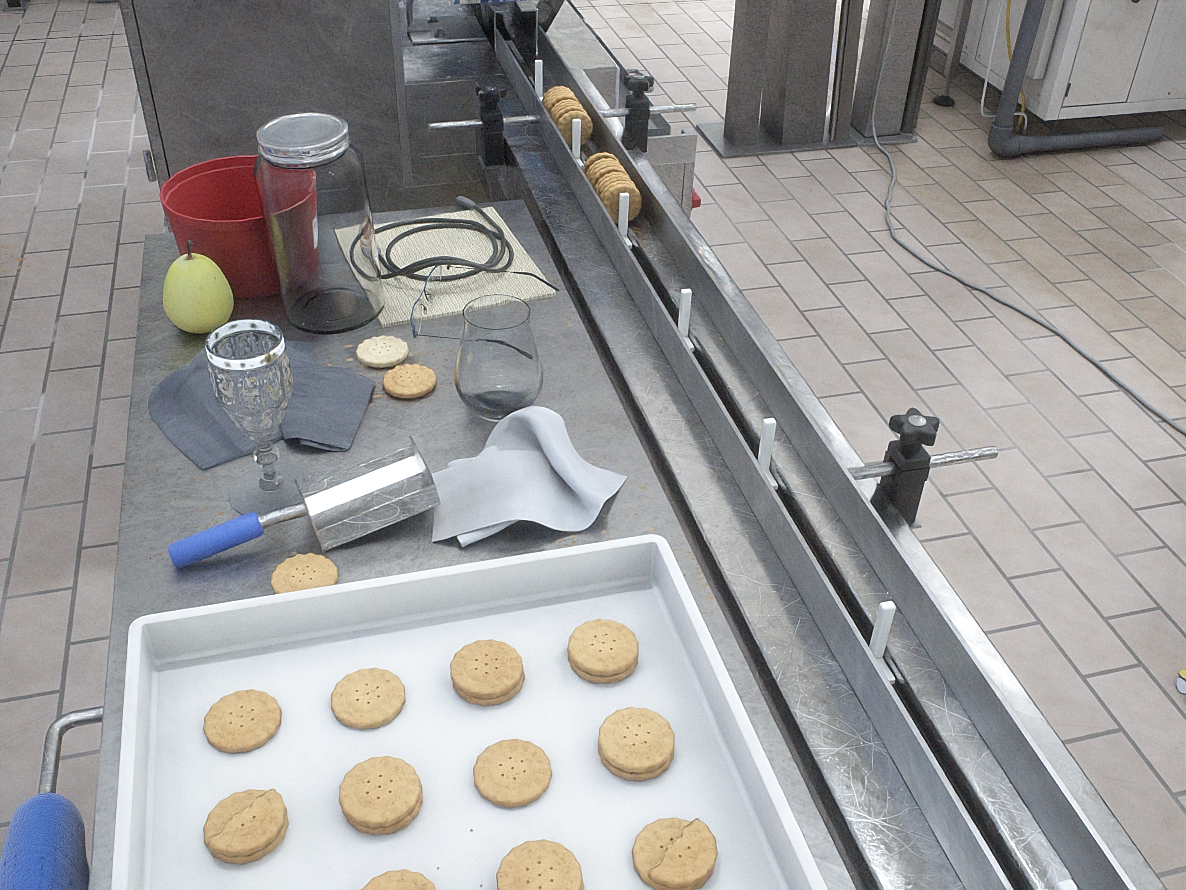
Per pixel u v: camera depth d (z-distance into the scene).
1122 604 2.207
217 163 1.335
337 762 0.790
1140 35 3.690
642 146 1.700
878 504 1.029
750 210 3.502
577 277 1.337
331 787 0.774
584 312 1.310
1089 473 2.525
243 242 1.233
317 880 0.719
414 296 1.286
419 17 2.069
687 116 4.078
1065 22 3.621
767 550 0.977
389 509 0.966
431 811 0.761
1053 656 2.097
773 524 0.972
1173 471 2.538
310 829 0.748
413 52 1.923
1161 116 4.204
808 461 1.063
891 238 3.381
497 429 1.057
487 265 1.324
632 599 0.921
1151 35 3.700
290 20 1.719
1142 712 1.998
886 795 0.786
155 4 1.657
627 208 1.423
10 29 4.635
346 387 1.133
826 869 0.740
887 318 3.021
